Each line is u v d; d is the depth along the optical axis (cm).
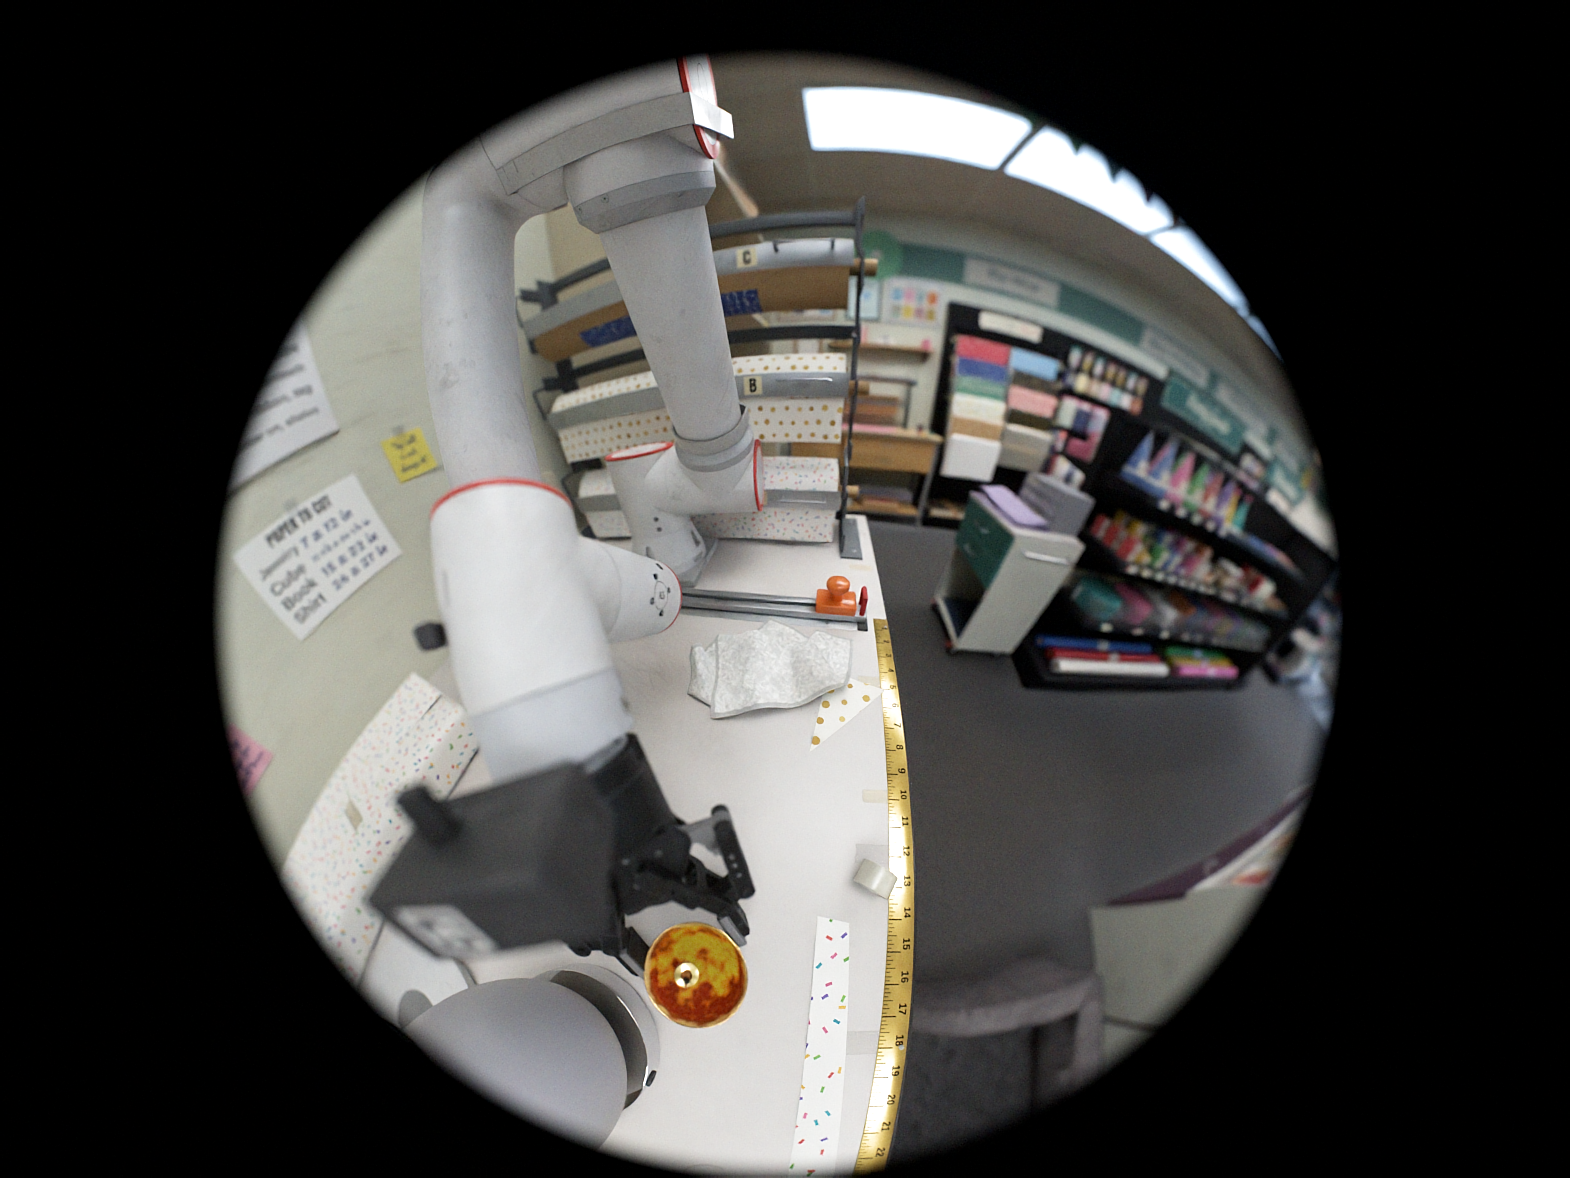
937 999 38.6
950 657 144.5
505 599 9.2
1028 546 91.5
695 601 42.7
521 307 33.0
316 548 13.5
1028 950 46.8
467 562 8.5
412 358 19.0
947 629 160.5
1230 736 67.8
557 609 10.8
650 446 40.6
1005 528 94.8
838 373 35.1
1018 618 116.0
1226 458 119.2
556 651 10.3
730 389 26.9
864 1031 9.5
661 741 27.9
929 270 144.4
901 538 248.8
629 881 11.4
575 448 48.9
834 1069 7.4
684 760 26.4
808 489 49.2
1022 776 93.3
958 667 139.1
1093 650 113.3
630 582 17.7
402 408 21.0
